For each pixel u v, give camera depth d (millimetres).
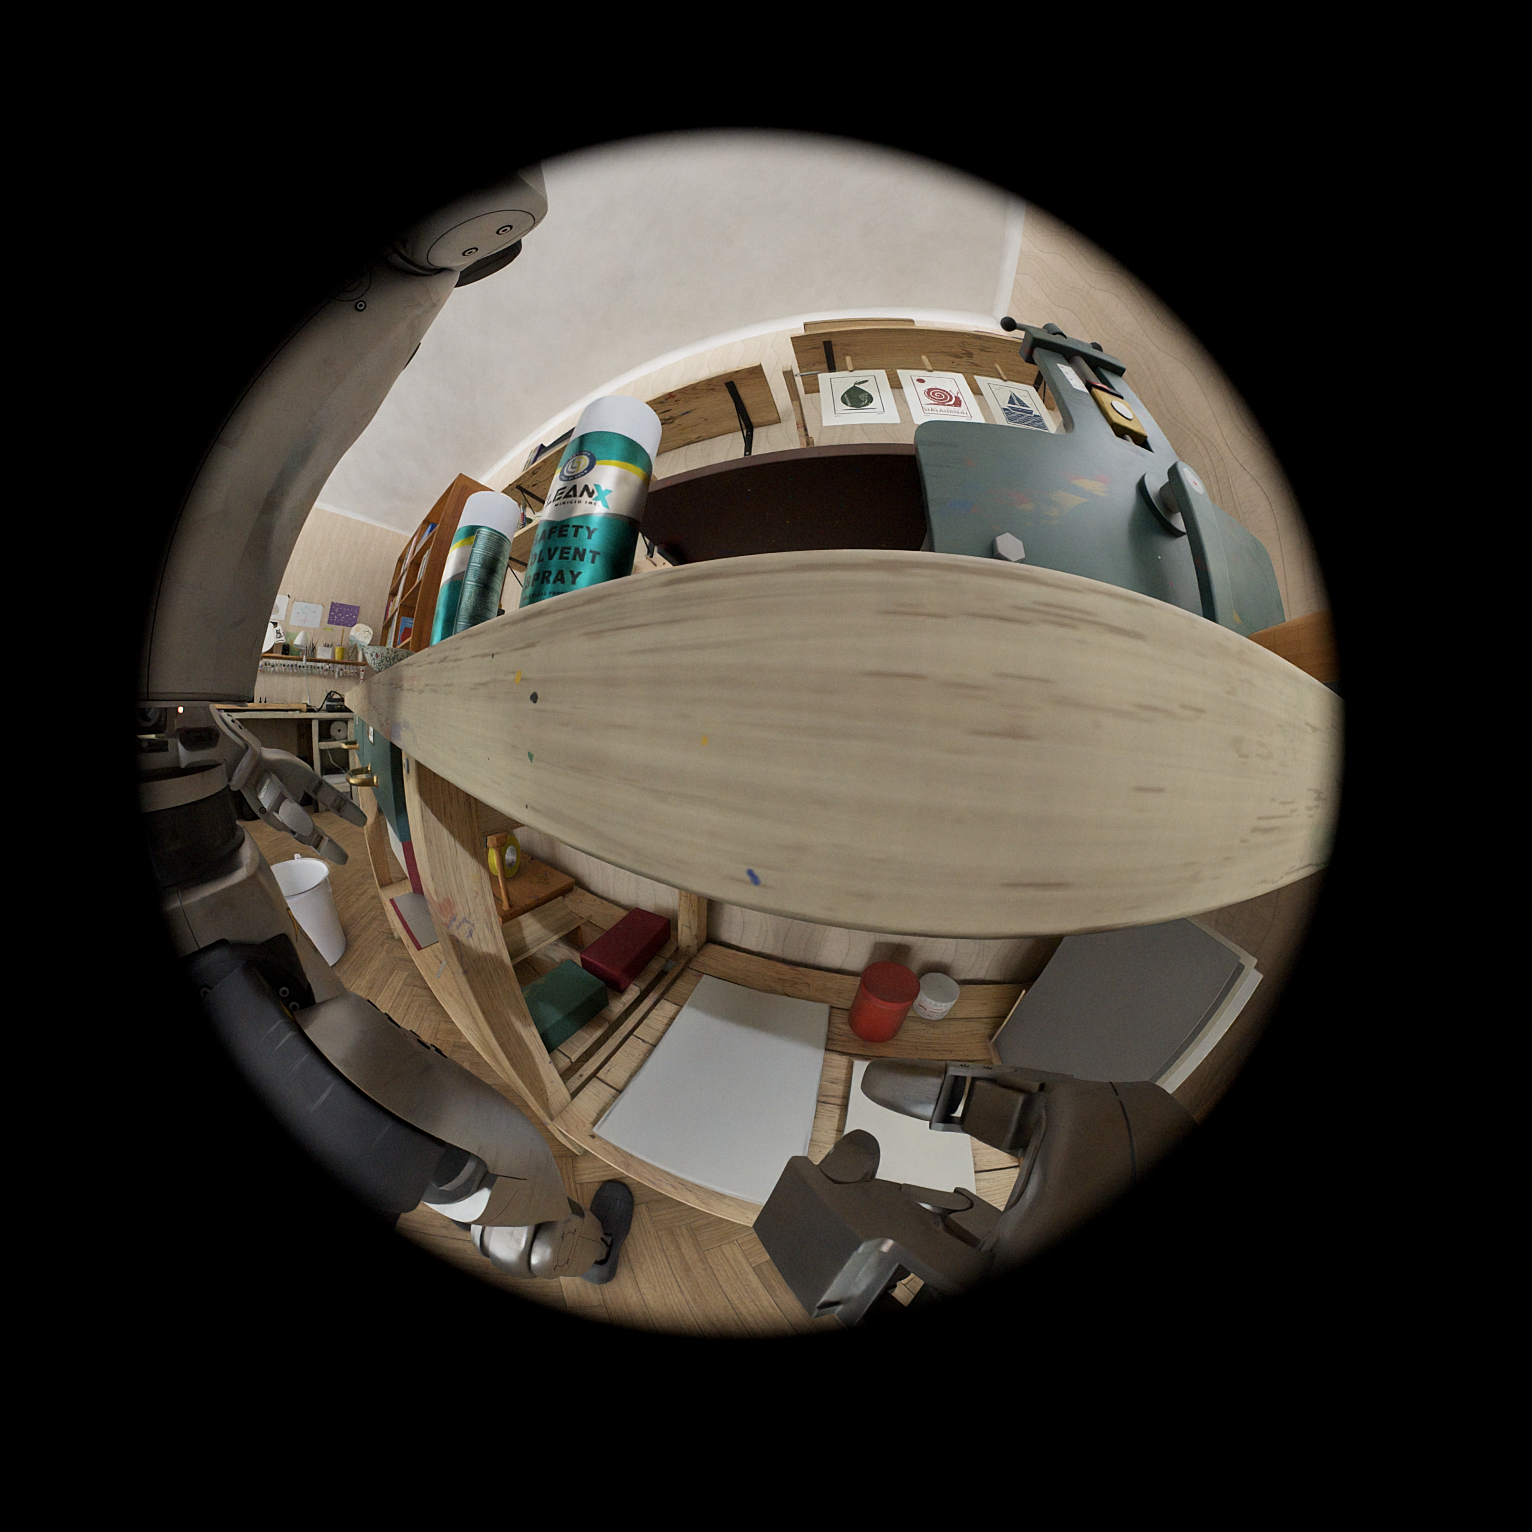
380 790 231
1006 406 255
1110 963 172
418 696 61
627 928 655
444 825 177
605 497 123
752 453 684
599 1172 171
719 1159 173
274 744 737
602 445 116
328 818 916
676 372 782
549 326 468
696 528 300
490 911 209
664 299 464
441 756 53
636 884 844
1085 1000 178
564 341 573
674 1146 187
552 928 624
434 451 927
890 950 593
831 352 438
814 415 612
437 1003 404
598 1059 338
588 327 534
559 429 1049
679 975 625
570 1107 219
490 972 193
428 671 57
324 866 387
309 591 870
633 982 543
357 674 1480
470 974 173
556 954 572
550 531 117
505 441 1100
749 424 660
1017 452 96
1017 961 468
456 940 169
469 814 201
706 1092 289
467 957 175
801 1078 318
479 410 794
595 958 527
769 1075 327
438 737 53
